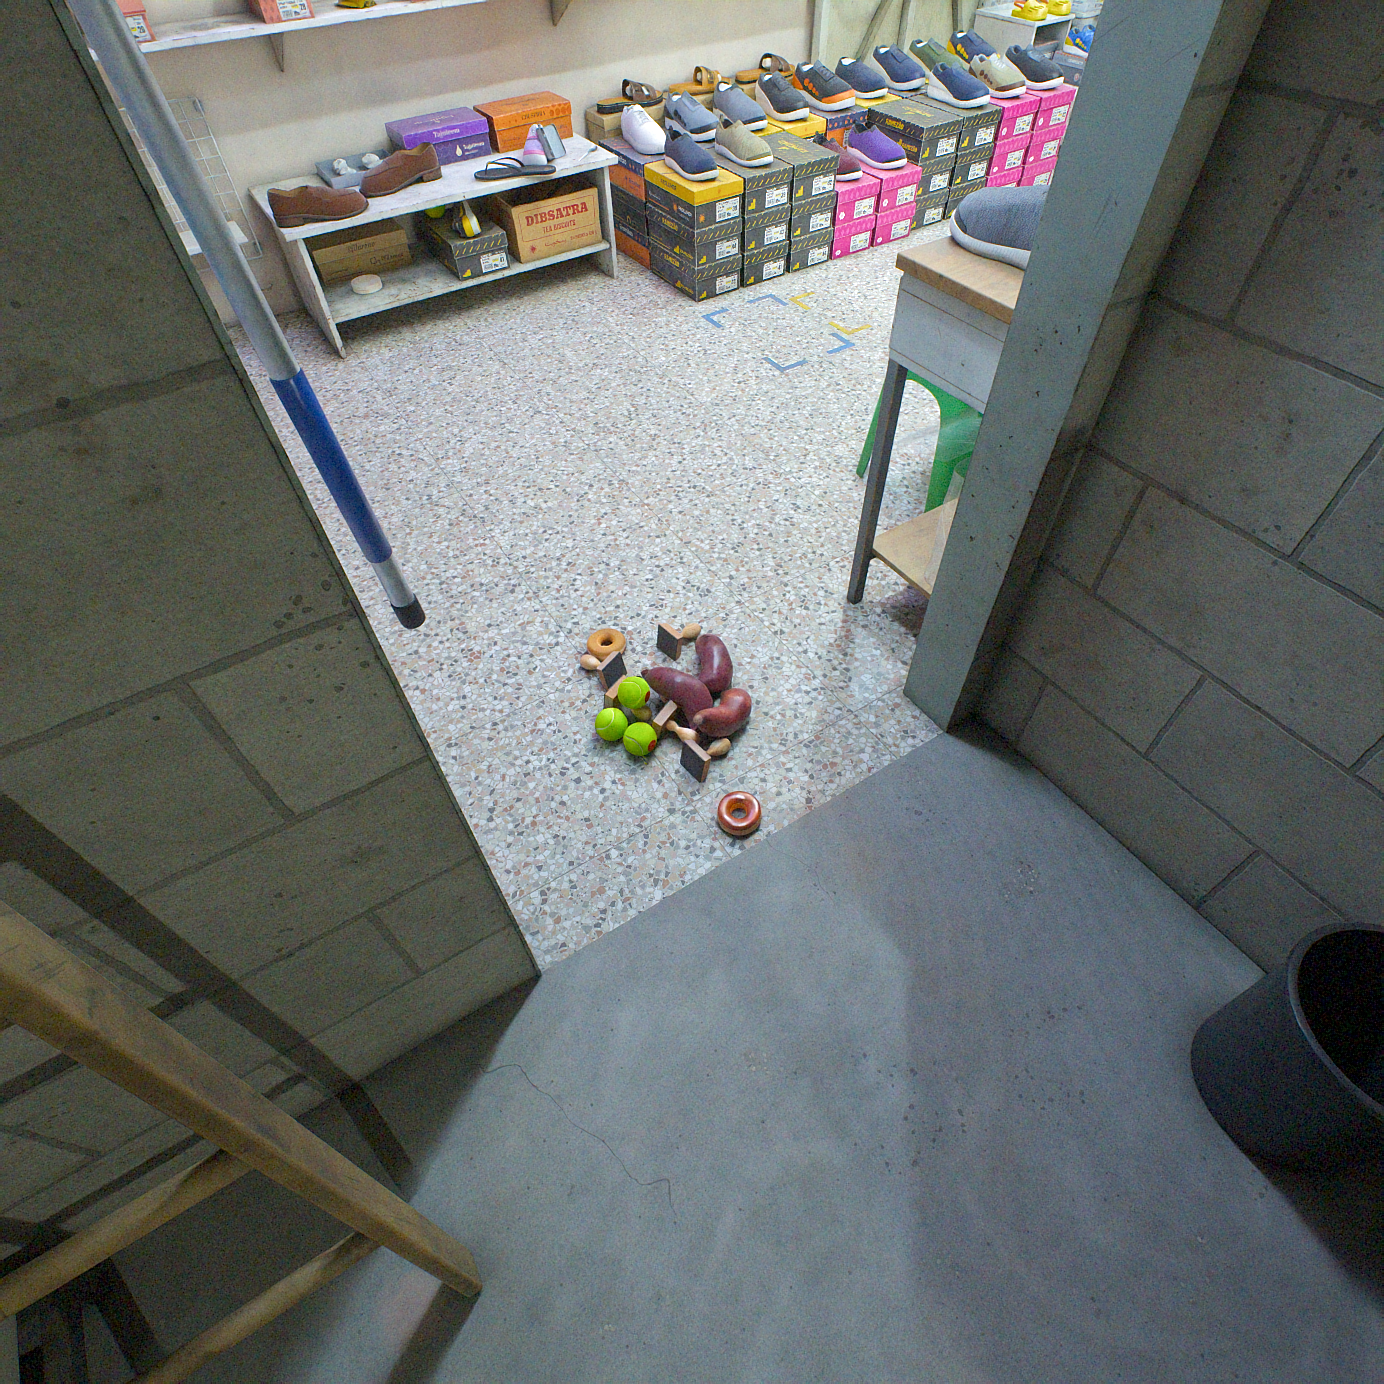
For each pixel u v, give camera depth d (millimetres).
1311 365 848
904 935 1316
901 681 1671
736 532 2002
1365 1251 1028
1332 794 1036
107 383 448
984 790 1493
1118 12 785
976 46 3324
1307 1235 1041
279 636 616
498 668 1726
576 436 2303
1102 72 820
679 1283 1026
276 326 614
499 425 2352
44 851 628
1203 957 1279
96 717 578
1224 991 1244
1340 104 738
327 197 2326
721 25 3041
